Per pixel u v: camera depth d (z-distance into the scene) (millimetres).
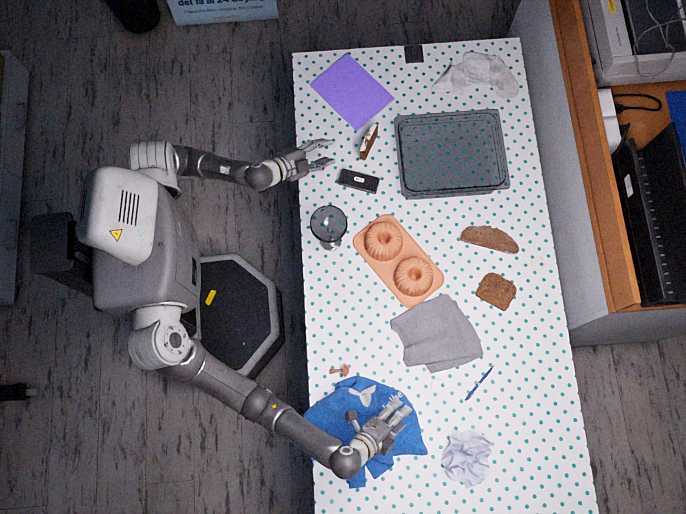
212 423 2382
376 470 1613
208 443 2362
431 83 1930
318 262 1780
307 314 1739
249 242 2575
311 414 1644
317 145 1671
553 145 1877
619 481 2306
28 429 2386
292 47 2822
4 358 2461
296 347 2456
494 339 1713
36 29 2865
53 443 2371
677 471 2313
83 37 2851
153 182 1161
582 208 1692
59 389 2425
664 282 1436
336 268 1774
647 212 1482
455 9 2864
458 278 1761
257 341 2204
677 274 1486
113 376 2435
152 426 2382
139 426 2383
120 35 2851
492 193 1829
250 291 2253
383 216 1811
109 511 2303
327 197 1833
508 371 1689
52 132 2724
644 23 1669
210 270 2277
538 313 1731
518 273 1763
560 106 1796
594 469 2318
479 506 1599
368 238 1737
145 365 1304
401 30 2838
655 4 1684
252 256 2559
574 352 2435
